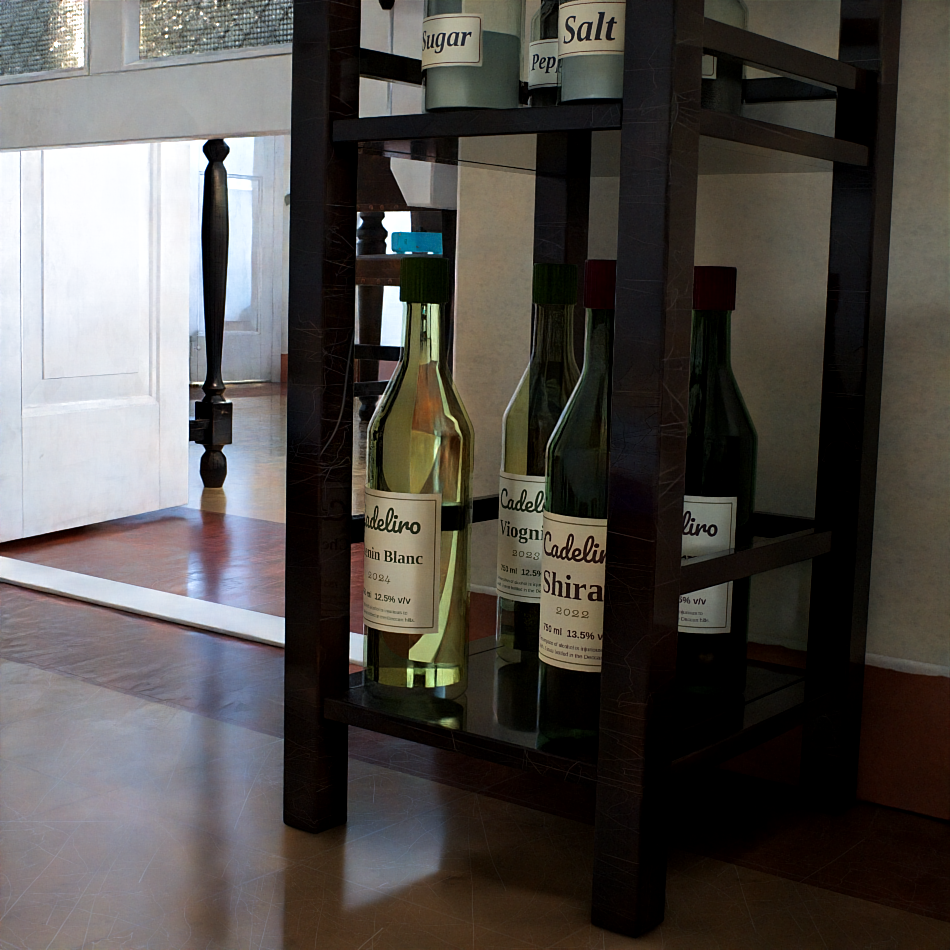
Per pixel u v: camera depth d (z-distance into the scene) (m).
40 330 2.168
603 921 0.916
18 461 2.137
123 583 1.890
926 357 1.111
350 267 1.031
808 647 1.129
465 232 1.361
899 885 0.996
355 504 2.664
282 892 0.960
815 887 0.990
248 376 5.733
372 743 1.280
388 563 1.026
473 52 0.948
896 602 1.141
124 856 1.011
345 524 1.053
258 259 5.723
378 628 1.036
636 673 0.887
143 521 2.414
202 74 1.562
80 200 2.221
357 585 1.950
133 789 1.145
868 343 1.083
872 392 1.097
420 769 1.215
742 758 1.219
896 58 1.076
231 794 1.142
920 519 1.124
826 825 1.108
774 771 1.203
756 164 1.071
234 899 0.946
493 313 1.349
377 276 3.649
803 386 1.173
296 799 1.069
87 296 2.254
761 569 1.005
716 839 1.074
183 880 0.974
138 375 2.391
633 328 0.868
